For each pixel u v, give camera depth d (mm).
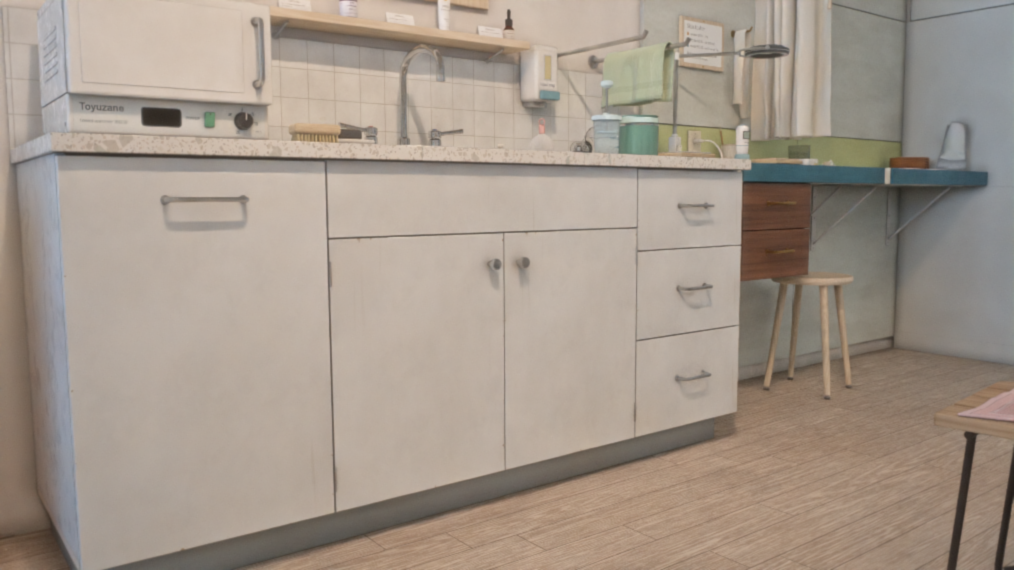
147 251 1445
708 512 1942
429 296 1804
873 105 3771
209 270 1513
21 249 1778
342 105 2204
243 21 1636
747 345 3336
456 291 1846
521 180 1933
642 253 2196
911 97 3898
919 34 3847
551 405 2043
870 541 1768
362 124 2244
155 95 1548
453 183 1819
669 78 2506
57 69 1539
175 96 1569
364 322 1713
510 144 2551
